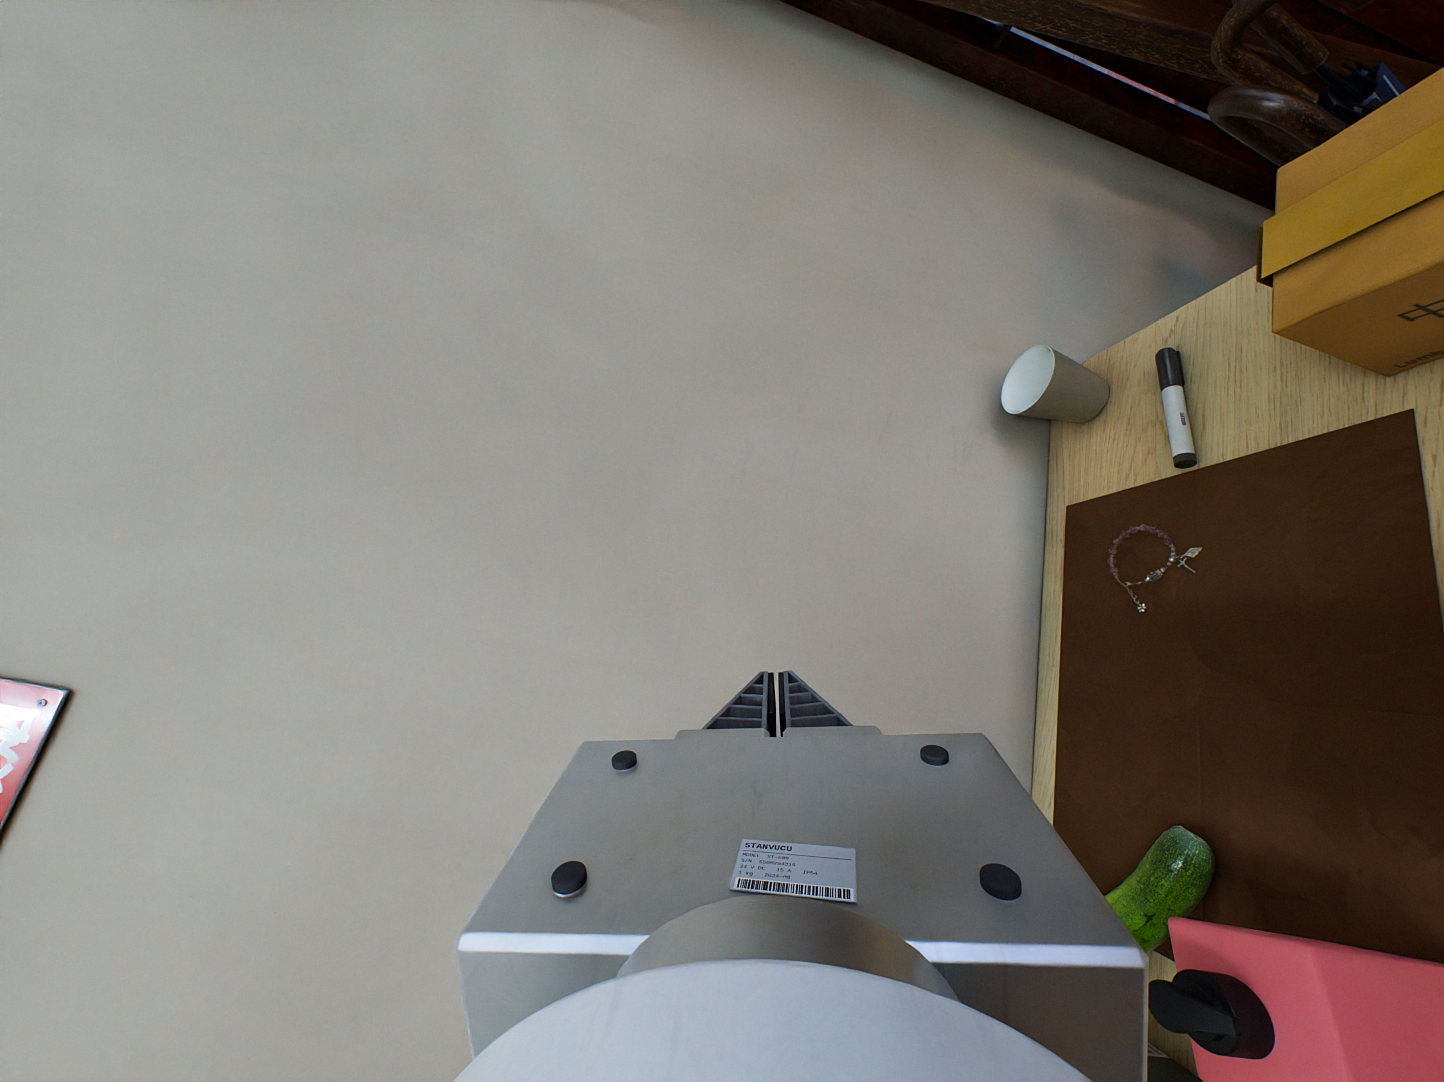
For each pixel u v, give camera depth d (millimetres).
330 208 592
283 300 562
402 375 571
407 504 546
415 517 545
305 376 551
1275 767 415
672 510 603
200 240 557
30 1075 407
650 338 641
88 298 524
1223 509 497
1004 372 742
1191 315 576
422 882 483
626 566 579
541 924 89
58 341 511
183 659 480
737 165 720
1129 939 78
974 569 668
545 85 683
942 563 661
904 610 637
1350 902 360
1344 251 359
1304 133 488
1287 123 485
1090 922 81
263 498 520
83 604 473
